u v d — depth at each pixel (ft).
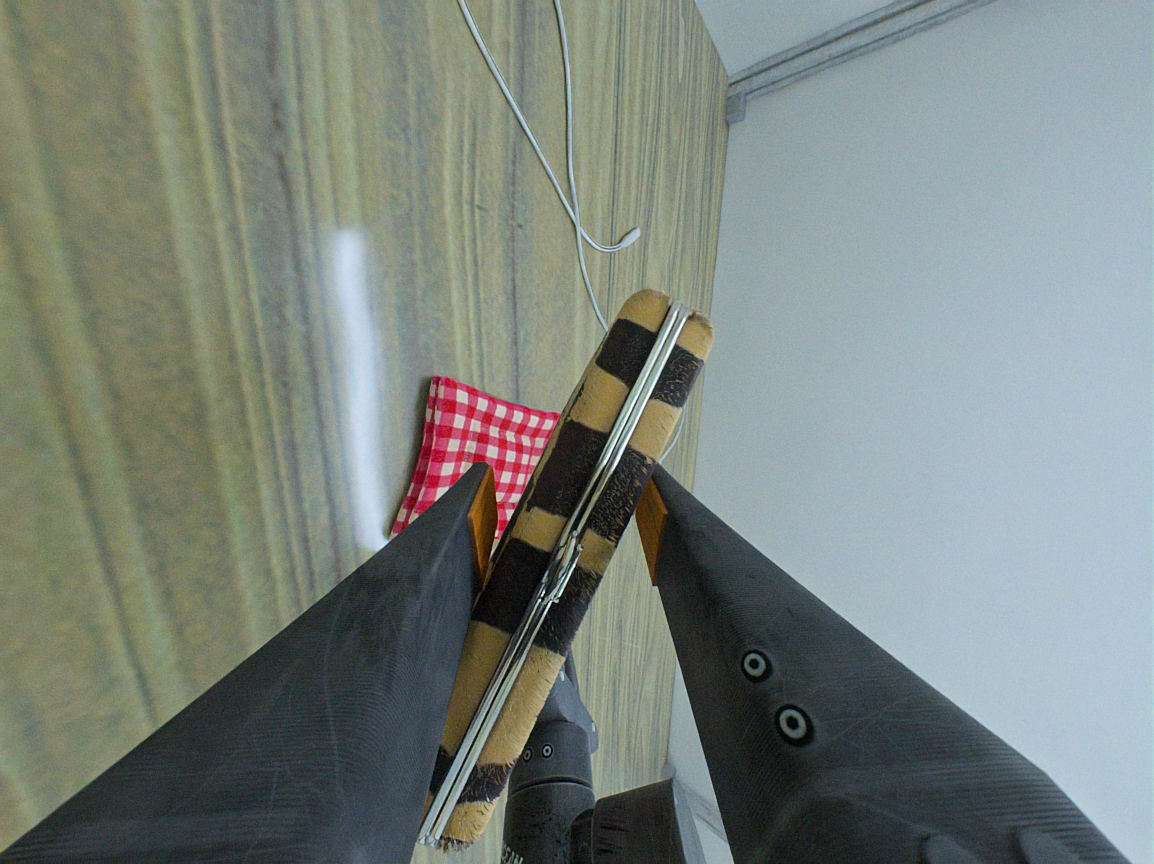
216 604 0.623
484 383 0.996
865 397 1.845
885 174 1.700
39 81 0.431
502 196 0.956
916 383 1.721
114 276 0.492
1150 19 1.244
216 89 0.540
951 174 1.571
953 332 1.625
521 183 0.998
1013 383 1.533
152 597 0.562
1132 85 1.280
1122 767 1.476
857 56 1.707
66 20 0.439
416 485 0.850
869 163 1.730
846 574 1.988
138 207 0.500
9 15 0.411
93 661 0.525
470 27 0.820
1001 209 1.497
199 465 0.582
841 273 1.845
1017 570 1.591
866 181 1.744
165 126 0.508
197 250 0.548
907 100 1.627
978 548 1.658
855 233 1.793
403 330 0.804
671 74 1.519
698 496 2.465
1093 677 1.495
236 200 0.573
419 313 0.827
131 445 0.525
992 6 1.449
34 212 0.440
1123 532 1.405
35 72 0.428
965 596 1.704
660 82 1.463
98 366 0.492
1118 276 1.344
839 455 1.943
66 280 0.464
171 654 0.588
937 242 1.622
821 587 2.071
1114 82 1.301
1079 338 1.415
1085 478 1.446
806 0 1.559
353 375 0.739
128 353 0.511
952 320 1.622
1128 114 1.291
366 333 0.747
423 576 0.176
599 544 0.245
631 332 0.248
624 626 1.926
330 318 0.694
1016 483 1.562
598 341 1.382
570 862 0.603
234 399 0.604
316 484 0.715
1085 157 1.357
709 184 1.977
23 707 0.484
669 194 1.649
